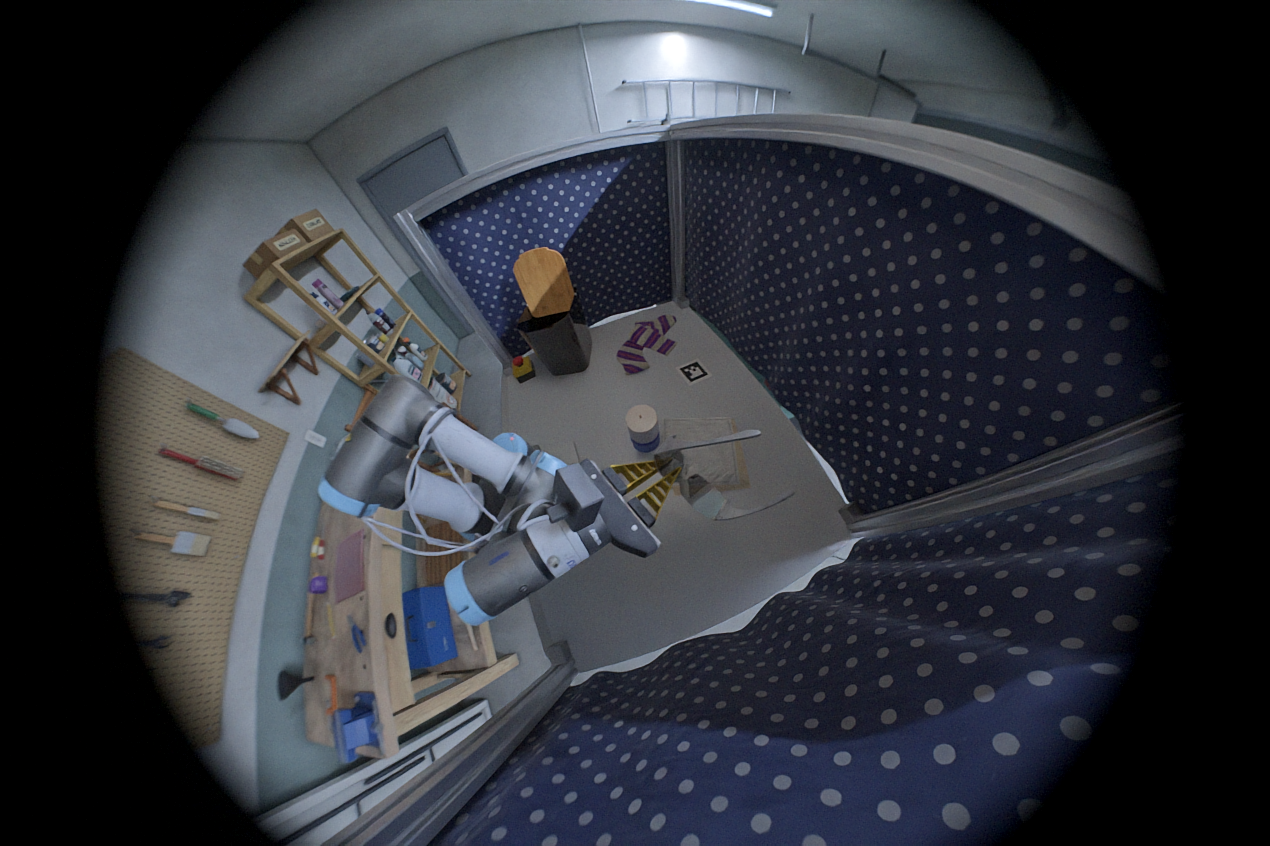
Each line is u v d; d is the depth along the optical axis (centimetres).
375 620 46.8
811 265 35.1
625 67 97.6
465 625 94.6
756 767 9.0
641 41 80.2
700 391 67.3
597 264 70.4
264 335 50.3
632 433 52.8
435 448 23.7
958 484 21.1
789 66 98.0
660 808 7.7
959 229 11.6
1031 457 11.2
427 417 22.2
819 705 12.7
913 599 16.6
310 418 74.6
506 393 78.4
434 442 23.2
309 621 41.5
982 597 9.6
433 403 23.5
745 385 66.5
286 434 59.1
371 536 59.8
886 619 16.6
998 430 14.6
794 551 44.1
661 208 59.4
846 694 11.9
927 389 23.9
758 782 7.8
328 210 79.7
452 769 9.3
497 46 60.8
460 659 85.2
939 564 17.6
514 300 69.2
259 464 44.4
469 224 44.4
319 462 75.5
